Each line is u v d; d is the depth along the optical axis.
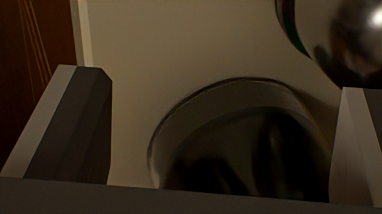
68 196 0.100
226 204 0.100
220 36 0.417
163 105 0.432
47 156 0.131
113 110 0.426
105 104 0.157
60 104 0.148
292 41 0.417
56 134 0.138
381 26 0.358
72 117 0.144
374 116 0.151
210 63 0.424
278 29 0.423
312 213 0.100
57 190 0.101
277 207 0.100
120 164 0.447
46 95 0.151
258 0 0.410
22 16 1.264
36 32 1.038
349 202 0.145
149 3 0.397
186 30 0.410
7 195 0.100
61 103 0.148
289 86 0.445
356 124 0.148
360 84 0.375
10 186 0.101
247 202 0.101
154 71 0.419
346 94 0.159
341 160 0.158
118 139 0.437
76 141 0.137
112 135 0.435
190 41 0.414
